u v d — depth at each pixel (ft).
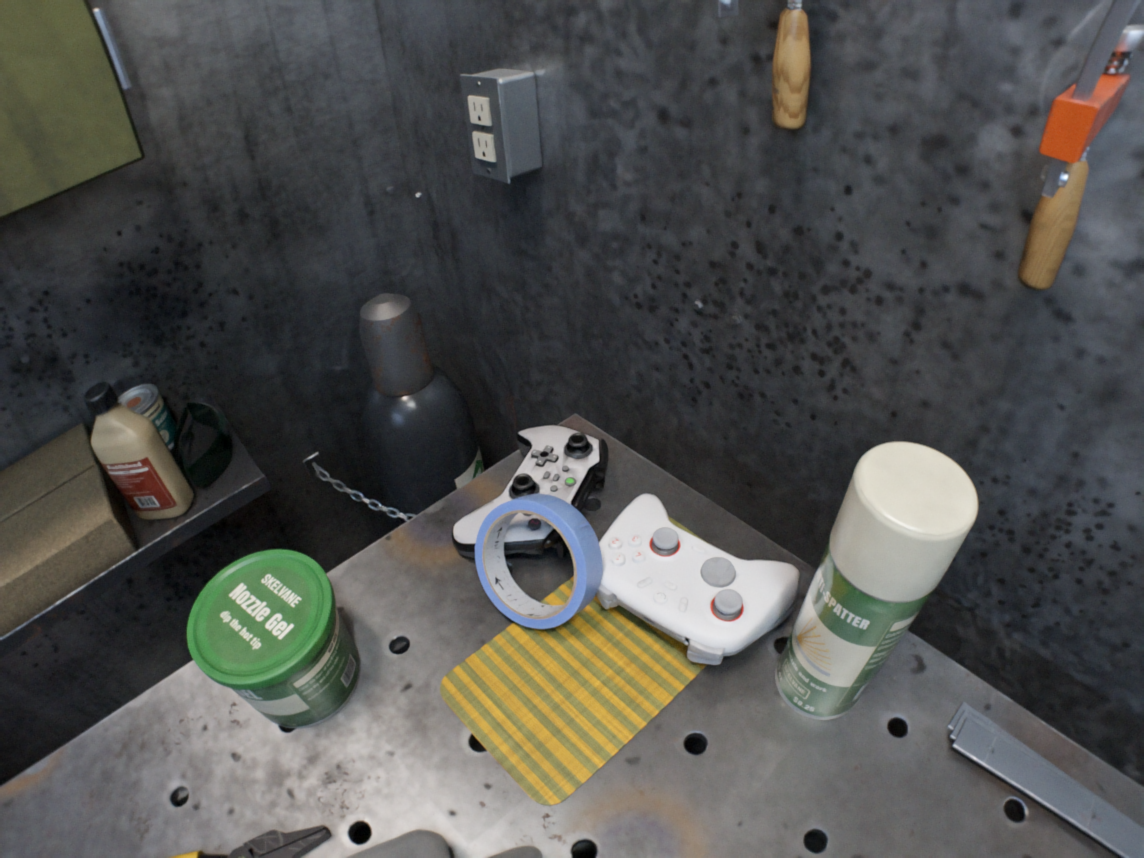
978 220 1.115
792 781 1.153
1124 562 1.152
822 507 1.908
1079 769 1.048
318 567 1.301
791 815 1.098
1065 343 1.081
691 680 1.353
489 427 3.604
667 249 1.875
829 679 1.135
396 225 2.979
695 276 1.845
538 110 1.965
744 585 1.354
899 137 1.157
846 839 1.042
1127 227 0.881
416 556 1.676
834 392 1.659
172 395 2.561
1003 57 0.902
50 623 1.762
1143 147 0.809
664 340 2.096
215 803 1.154
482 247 2.678
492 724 1.301
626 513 1.544
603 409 2.604
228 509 2.141
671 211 1.781
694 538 1.468
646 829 1.111
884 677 1.302
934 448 1.481
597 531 1.706
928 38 0.987
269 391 2.923
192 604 3.128
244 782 1.198
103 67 1.163
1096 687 1.335
